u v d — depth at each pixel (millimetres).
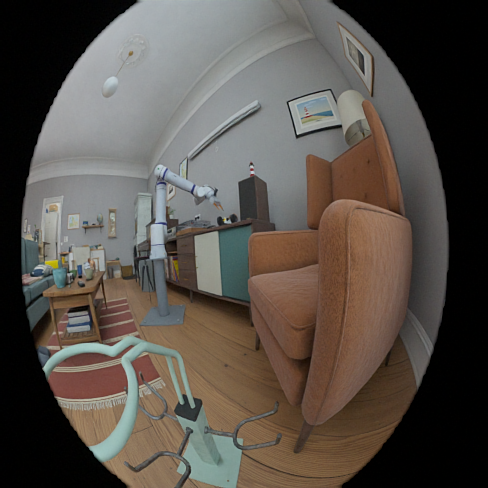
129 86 1291
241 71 1501
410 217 285
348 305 145
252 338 948
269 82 1241
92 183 2661
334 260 163
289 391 256
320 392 158
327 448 130
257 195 1140
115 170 3395
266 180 1430
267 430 304
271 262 766
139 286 2500
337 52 394
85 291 454
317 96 894
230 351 828
